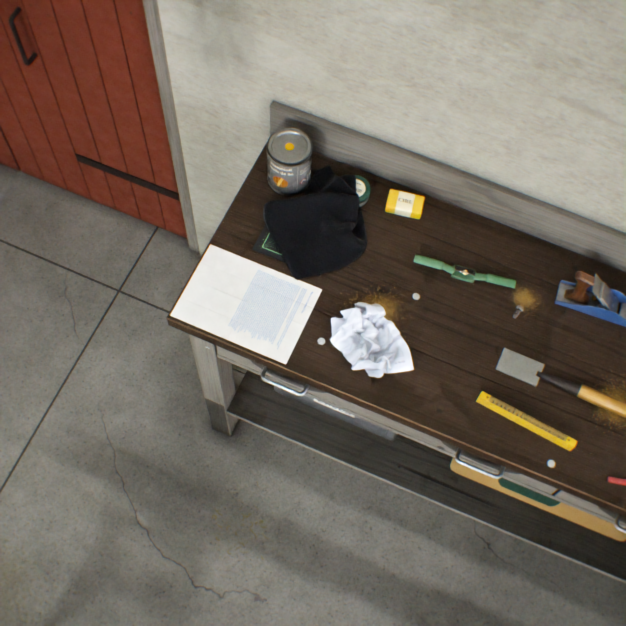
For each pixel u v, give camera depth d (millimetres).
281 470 2650
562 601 2490
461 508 2361
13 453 2645
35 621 2420
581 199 1868
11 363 2781
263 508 2594
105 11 2068
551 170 1829
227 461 2657
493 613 2471
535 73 1610
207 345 2033
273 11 1770
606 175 1766
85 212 3051
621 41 1455
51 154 2879
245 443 2685
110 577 2486
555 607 2482
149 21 1984
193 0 1844
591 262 2001
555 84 1611
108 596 2461
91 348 2814
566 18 1466
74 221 3033
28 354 2797
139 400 2738
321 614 2458
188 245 3002
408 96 1823
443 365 1871
